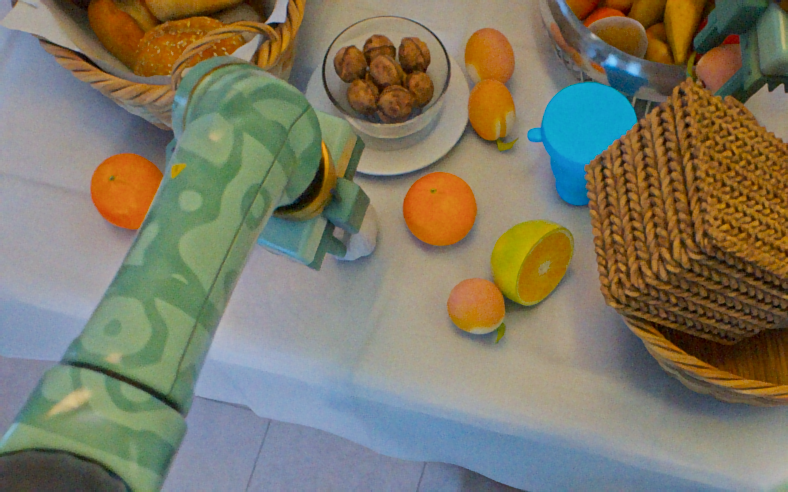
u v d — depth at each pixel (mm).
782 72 532
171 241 409
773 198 531
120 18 707
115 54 736
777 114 769
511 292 672
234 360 718
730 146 505
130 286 398
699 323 583
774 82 546
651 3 707
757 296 544
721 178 486
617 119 658
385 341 708
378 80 695
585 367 705
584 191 704
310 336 708
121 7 717
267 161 444
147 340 391
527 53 781
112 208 687
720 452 690
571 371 704
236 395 846
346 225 572
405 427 770
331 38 781
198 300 413
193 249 412
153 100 603
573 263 729
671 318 564
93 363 380
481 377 702
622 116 658
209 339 427
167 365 396
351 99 695
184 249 410
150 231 411
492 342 709
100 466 376
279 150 450
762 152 535
